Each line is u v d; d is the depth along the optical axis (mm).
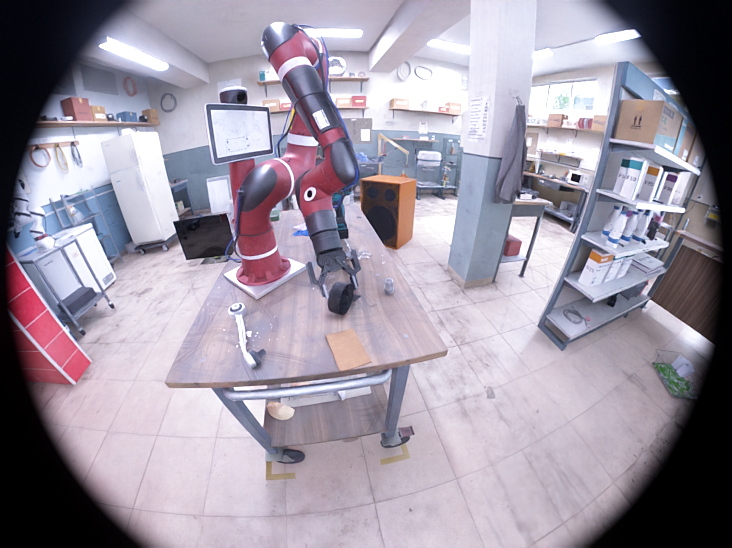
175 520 591
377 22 2660
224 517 655
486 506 706
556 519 584
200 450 903
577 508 593
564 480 716
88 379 1098
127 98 2747
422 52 3811
